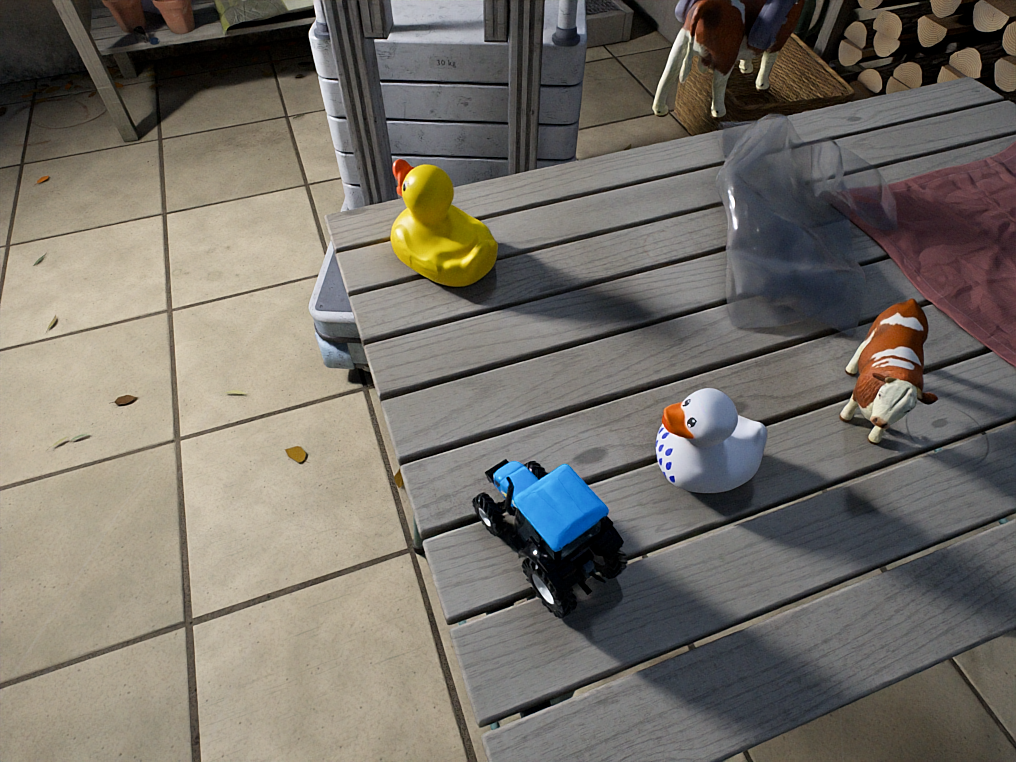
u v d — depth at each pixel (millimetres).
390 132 1326
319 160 2019
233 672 1092
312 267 1714
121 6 1955
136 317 1604
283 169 1989
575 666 418
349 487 1308
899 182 740
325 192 1917
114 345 1545
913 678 1083
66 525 1257
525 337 595
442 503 491
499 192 731
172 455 1354
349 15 1045
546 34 1193
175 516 1268
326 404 1436
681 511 486
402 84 1245
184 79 2333
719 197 725
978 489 498
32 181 1951
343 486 1310
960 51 1666
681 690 410
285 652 1112
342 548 1228
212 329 1577
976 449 520
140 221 1833
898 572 457
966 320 602
